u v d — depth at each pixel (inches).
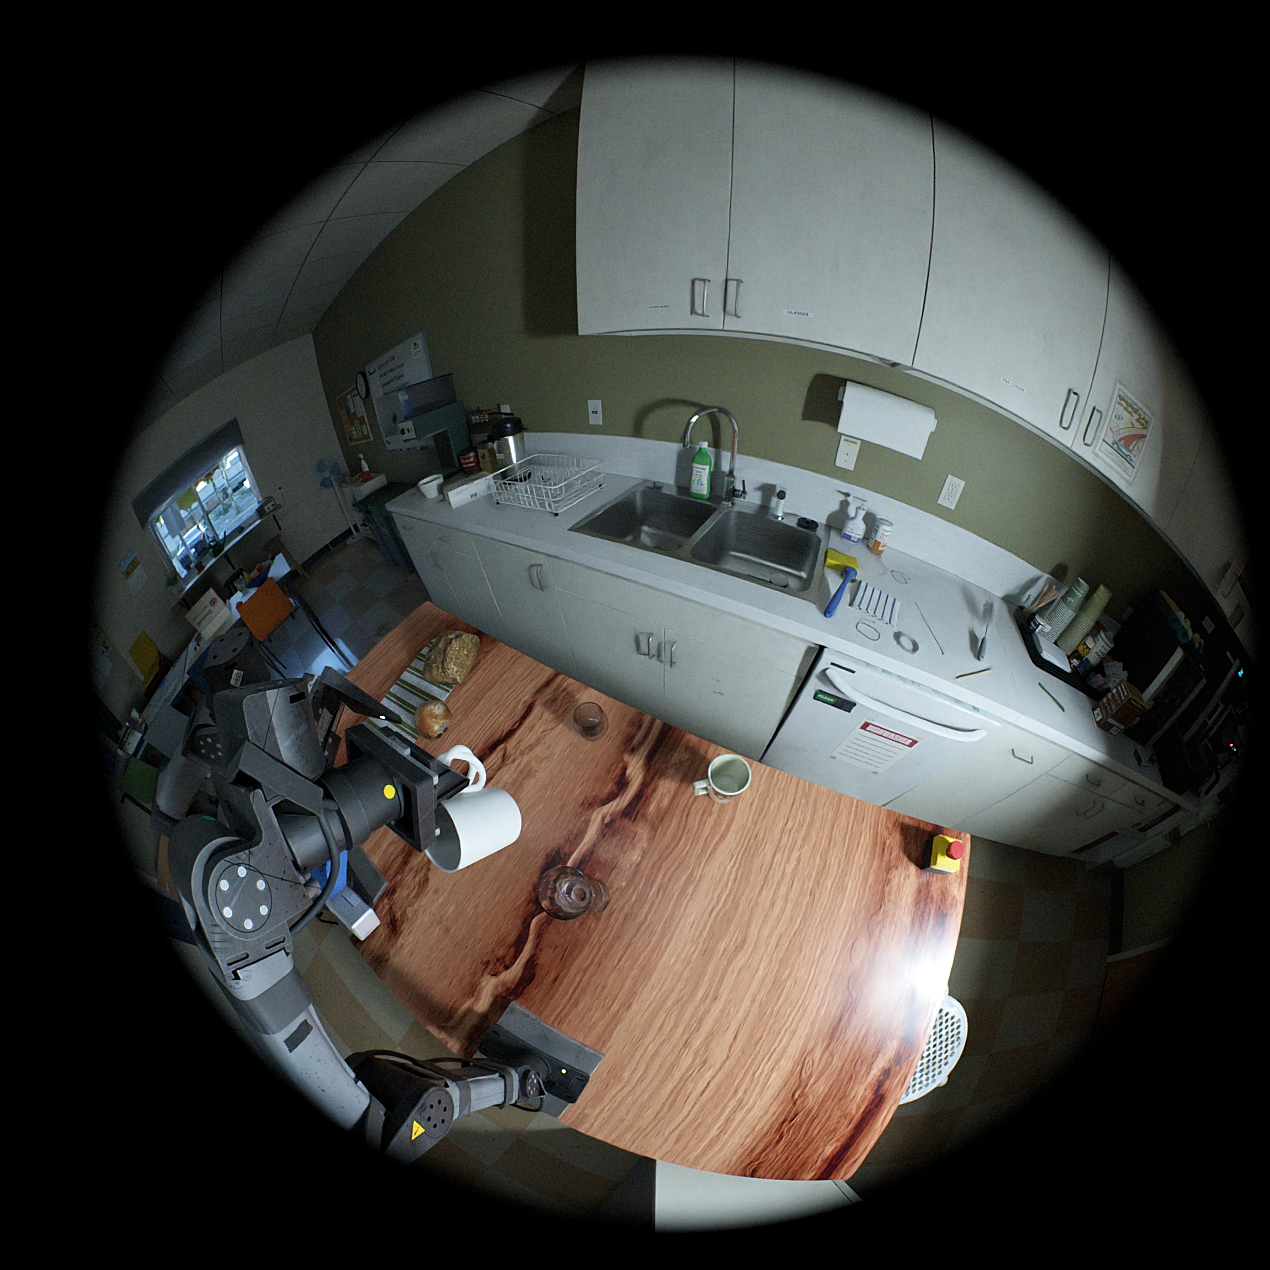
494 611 62.03
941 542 38.20
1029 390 14.36
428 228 24.41
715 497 49.93
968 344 15.38
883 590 35.62
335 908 4.59
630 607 42.15
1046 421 14.97
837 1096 7.34
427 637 35.28
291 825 3.88
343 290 36.66
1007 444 25.07
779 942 16.96
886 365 27.61
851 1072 8.69
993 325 12.56
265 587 45.57
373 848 18.53
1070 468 20.61
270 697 3.93
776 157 8.62
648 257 21.39
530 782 24.83
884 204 9.08
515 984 13.99
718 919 18.37
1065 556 27.35
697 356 37.45
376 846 18.73
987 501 31.29
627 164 12.01
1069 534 25.36
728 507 47.55
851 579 35.67
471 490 50.06
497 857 20.35
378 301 40.27
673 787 25.26
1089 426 11.74
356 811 5.78
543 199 21.37
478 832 10.50
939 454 31.56
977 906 34.28
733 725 49.59
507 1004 12.78
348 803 5.64
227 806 2.57
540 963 15.41
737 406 40.64
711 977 15.46
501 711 29.20
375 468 95.10
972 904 34.86
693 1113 7.73
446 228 25.06
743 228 16.35
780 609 32.38
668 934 17.63
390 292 38.02
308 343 53.99
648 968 15.89
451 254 30.33
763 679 39.84
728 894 19.60
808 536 44.54
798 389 35.36
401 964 12.69
